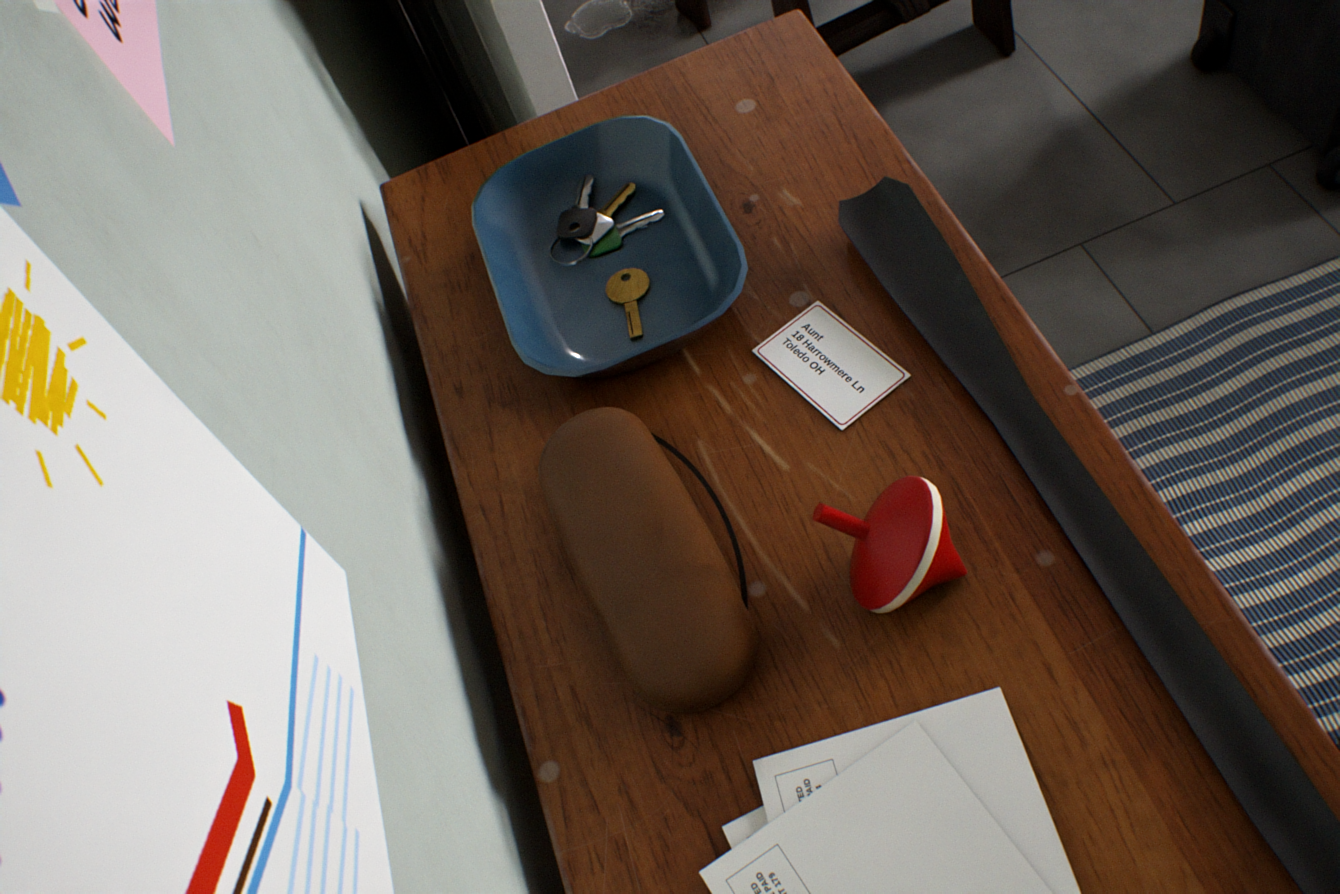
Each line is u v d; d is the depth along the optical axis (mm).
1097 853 416
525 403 598
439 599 518
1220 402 1396
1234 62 1665
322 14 904
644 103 712
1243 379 1405
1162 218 1583
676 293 613
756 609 503
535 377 606
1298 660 1200
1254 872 400
